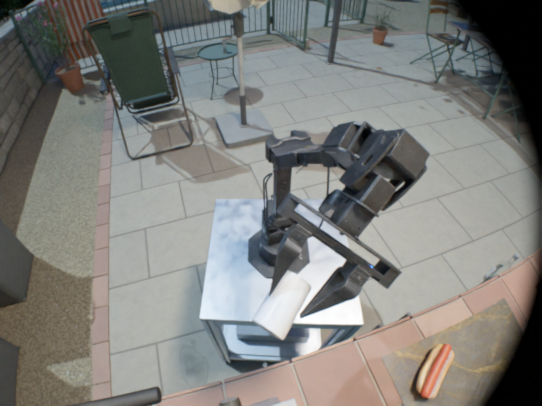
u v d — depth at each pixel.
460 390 0.494
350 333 0.829
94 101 3.291
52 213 2.155
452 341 0.560
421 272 1.574
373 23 4.349
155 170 2.355
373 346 0.581
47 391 1.338
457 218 1.782
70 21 3.361
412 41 3.784
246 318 0.799
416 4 5.308
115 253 1.859
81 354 1.458
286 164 0.523
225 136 2.460
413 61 3.223
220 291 0.858
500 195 1.866
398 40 3.813
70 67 3.447
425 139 2.321
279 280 0.315
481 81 2.981
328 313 0.786
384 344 0.580
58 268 1.824
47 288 1.733
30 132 3.018
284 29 4.302
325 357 0.579
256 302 0.826
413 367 0.541
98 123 2.943
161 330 1.513
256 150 2.399
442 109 2.602
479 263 1.560
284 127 2.575
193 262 1.765
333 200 0.364
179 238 1.891
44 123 3.106
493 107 2.607
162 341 1.477
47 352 1.472
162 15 4.712
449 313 0.601
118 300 1.645
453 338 0.564
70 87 3.475
